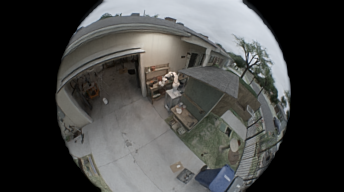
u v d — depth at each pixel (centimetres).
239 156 159.5
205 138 226.7
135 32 123.3
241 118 322.4
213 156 176.2
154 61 231.0
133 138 186.1
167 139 208.9
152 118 252.4
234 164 137.2
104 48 96.6
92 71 254.5
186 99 186.1
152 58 217.5
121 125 203.3
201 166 150.9
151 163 145.2
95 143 120.1
